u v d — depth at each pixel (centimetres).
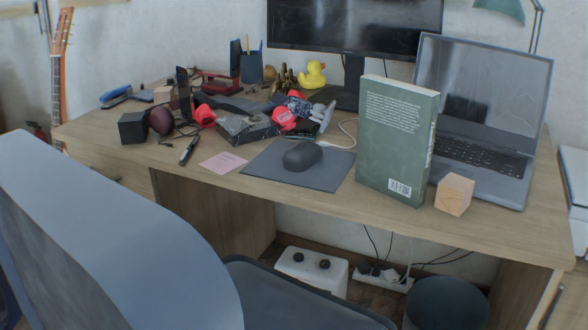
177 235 25.1
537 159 84.4
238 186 79.5
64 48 121.5
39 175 31.1
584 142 102.1
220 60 150.0
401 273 154.4
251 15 135.7
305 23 110.1
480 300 108.5
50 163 33.3
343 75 131.0
